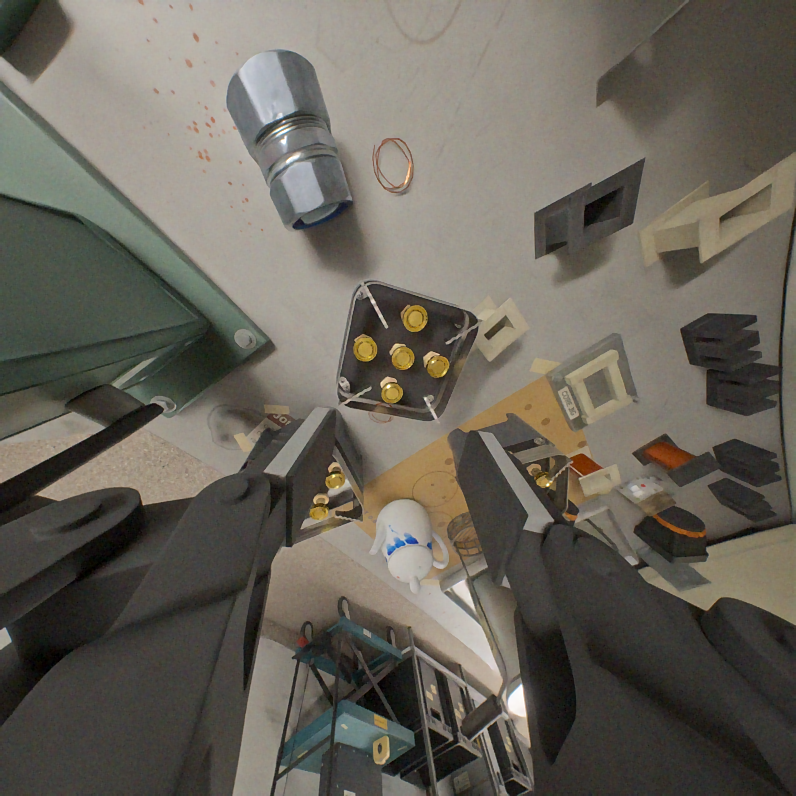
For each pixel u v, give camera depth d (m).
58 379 0.132
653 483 0.435
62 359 0.131
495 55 0.211
